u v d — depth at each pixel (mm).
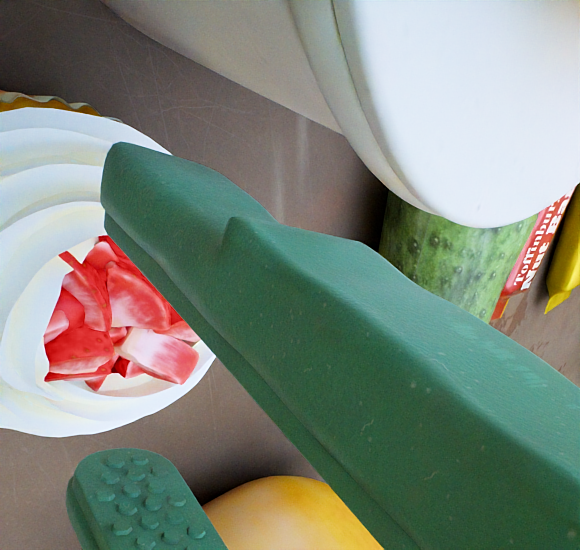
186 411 203
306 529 209
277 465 264
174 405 197
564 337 469
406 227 197
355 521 230
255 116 161
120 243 75
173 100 144
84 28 125
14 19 118
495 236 192
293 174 181
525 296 365
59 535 194
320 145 182
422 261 199
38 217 92
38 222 93
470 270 199
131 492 98
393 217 201
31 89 124
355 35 61
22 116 96
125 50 132
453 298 205
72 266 99
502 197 96
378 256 62
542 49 83
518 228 194
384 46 63
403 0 62
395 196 198
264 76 96
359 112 71
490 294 211
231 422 224
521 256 285
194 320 61
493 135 85
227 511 212
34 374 99
